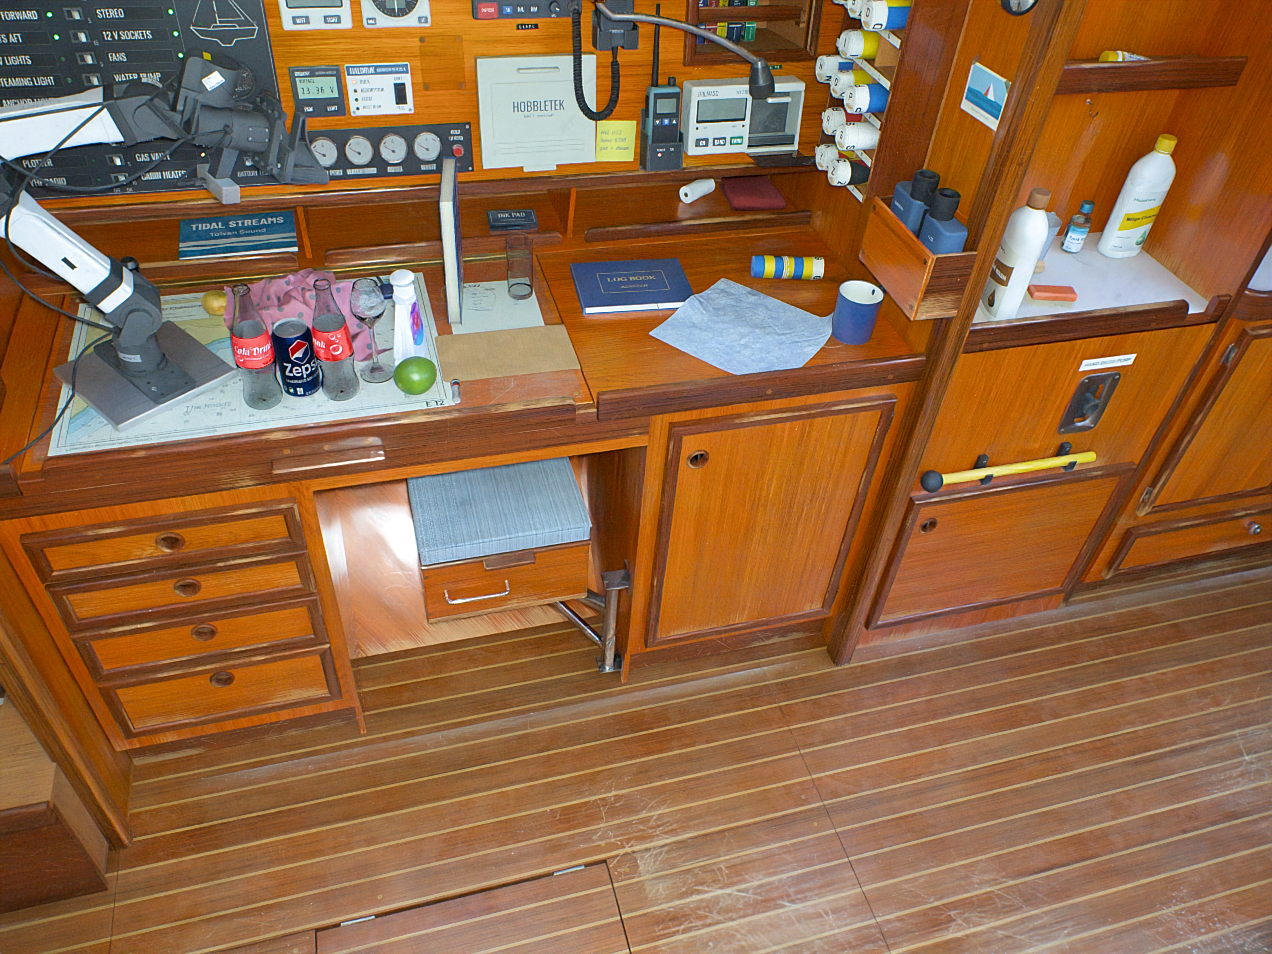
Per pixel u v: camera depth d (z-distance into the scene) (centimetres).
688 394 162.5
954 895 189.5
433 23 159.8
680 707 217.1
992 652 234.2
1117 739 218.2
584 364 168.2
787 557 201.7
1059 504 211.9
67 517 147.8
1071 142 189.7
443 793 198.4
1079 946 183.8
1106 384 189.8
